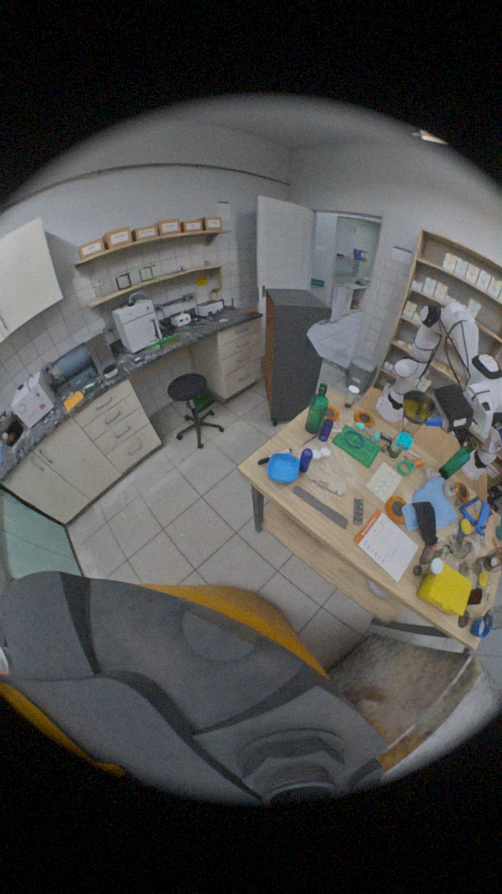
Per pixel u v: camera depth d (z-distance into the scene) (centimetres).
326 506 62.7
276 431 197.1
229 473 170.3
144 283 105.3
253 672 20.2
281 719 11.8
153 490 159.4
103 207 49.0
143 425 148.8
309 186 101.9
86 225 51.9
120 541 131.3
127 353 130.3
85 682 9.7
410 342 168.0
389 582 46.8
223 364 176.5
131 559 124.0
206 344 170.4
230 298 191.9
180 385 152.1
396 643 64.3
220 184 83.3
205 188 81.0
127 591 28.6
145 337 126.0
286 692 16.3
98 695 9.0
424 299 127.2
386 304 161.6
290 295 129.5
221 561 128.7
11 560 46.1
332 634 96.3
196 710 13.2
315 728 10.1
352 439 78.4
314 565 106.2
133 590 29.2
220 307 166.8
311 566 106.0
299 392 170.7
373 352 211.2
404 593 43.9
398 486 66.0
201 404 220.0
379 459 73.1
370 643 81.2
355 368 212.7
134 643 20.1
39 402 83.7
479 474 78.6
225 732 9.9
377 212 91.5
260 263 150.5
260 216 109.9
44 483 95.8
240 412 212.4
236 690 17.2
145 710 9.6
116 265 92.5
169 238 97.5
